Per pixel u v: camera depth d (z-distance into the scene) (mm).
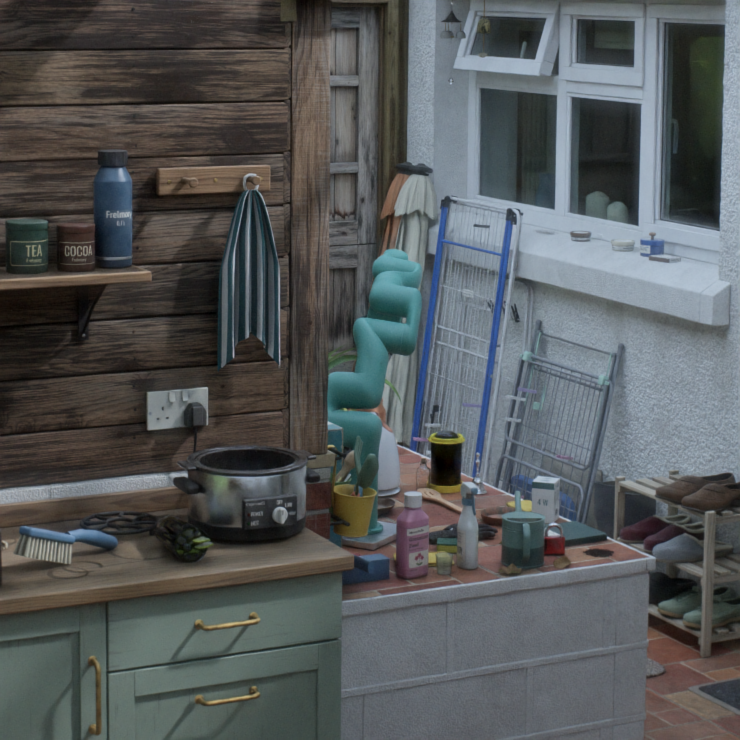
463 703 5004
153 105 4479
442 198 8362
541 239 7599
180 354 4562
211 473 4273
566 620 5118
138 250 4494
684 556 6445
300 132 4644
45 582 3995
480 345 8032
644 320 7007
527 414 7728
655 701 5930
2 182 4340
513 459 7508
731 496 6357
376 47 8463
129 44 4440
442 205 8051
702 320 6582
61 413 4449
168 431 4568
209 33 4522
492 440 7629
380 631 4877
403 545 4994
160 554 4205
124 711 4045
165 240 4521
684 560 6443
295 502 4288
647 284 6856
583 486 7300
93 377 4475
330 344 8526
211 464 4447
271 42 4592
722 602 6429
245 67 4568
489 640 5019
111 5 4413
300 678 4227
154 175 4495
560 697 5133
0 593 3918
